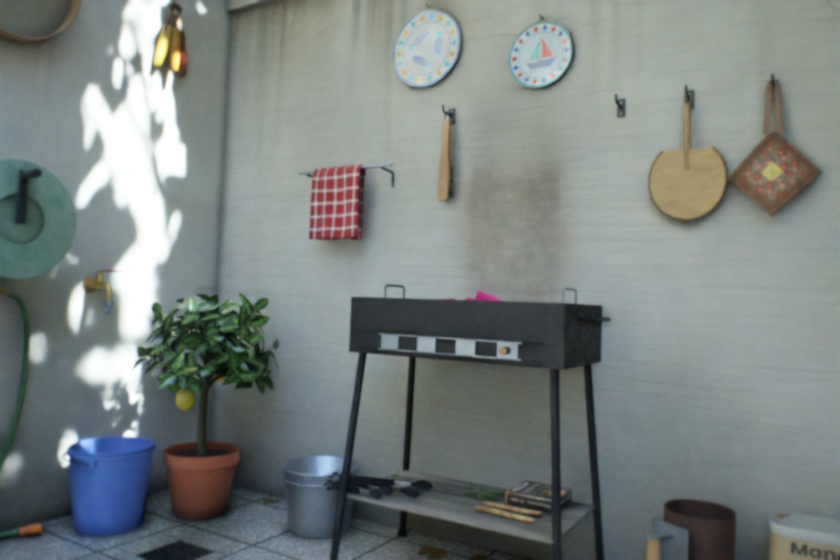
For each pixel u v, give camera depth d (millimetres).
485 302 1549
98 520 1891
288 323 2388
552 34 1907
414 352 1643
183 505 2059
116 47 2200
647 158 1757
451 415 2018
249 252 2515
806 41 1573
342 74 2327
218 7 2585
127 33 2235
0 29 1815
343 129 2309
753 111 1627
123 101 2226
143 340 2302
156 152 2344
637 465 1722
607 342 1783
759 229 1605
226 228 2590
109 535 1904
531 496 1640
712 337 1646
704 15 1700
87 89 2112
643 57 1778
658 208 1700
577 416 1814
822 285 1527
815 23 1565
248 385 2319
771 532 1426
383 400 2152
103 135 2163
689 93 1678
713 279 1653
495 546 1916
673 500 1561
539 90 1932
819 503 1502
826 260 1526
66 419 2057
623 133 1795
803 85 1571
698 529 1420
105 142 2170
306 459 2155
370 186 2232
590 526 1776
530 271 1913
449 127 2041
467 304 1574
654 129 1752
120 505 1914
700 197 1648
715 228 1658
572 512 1624
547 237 1892
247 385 2323
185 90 2451
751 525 1573
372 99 2250
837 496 1485
